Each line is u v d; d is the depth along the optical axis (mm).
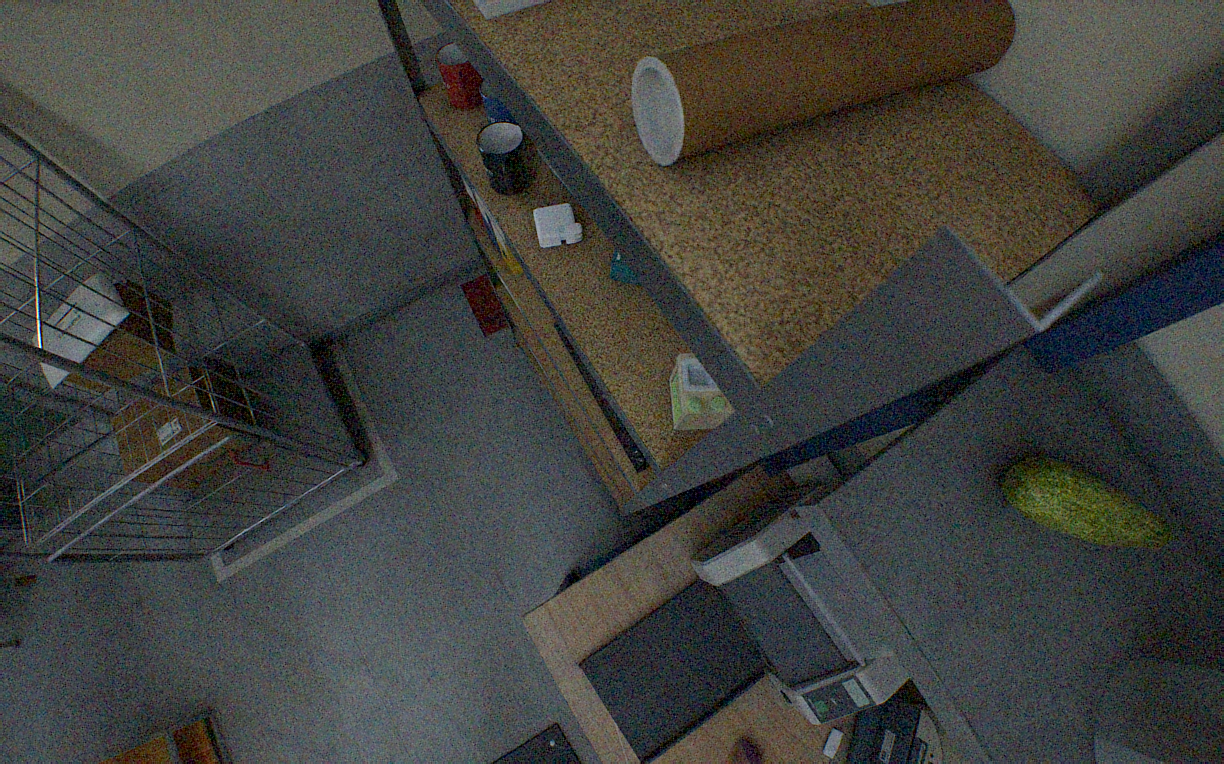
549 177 763
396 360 2031
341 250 1651
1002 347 105
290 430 1752
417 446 1901
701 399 534
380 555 1755
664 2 349
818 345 172
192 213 1193
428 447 1900
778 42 239
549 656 857
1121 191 272
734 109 245
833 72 251
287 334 1766
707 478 409
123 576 1696
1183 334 290
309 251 1568
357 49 1092
